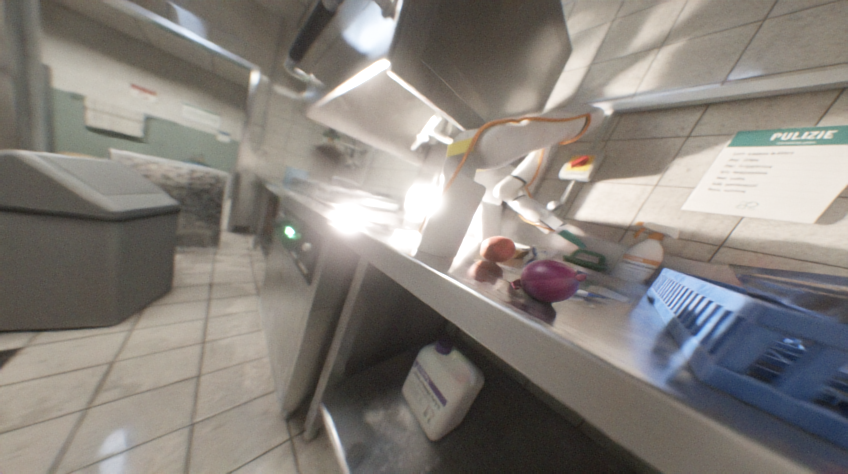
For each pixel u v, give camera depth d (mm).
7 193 598
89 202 667
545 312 239
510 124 685
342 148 1917
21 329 712
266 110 1978
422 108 1100
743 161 535
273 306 751
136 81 2956
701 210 574
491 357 951
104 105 2824
